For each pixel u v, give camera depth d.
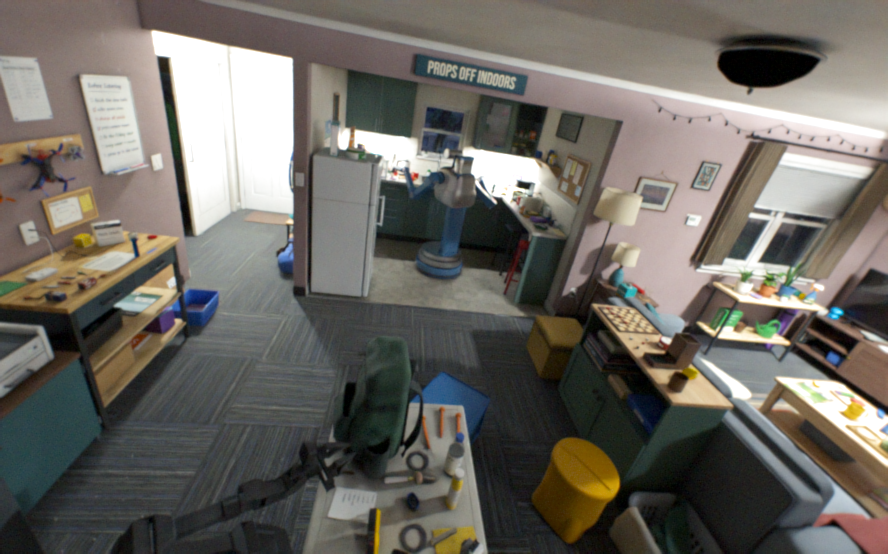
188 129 4.022
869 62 1.308
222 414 2.325
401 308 3.788
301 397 2.549
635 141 3.280
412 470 1.422
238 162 5.231
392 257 4.857
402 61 2.853
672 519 1.992
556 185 4.416
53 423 1.733
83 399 1.890
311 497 1.965
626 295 3.447
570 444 2.073
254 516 1.840
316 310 3.504
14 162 1.885
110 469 1.931
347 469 1.381
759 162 3.369
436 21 1.980
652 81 2.753
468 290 4.384
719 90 2.604
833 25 1.024
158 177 2.987
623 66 2.315
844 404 2.788
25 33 1.862
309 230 3.529
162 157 3.007
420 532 1.228
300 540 1.780
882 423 2.656
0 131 1.802
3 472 1.517
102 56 2.335
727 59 1.330
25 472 1.620
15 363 1.570
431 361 3.124
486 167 5.563
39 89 1.966
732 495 1.846
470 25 1.917
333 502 1.266
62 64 2.080
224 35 2.687
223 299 3.410
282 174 5.374
